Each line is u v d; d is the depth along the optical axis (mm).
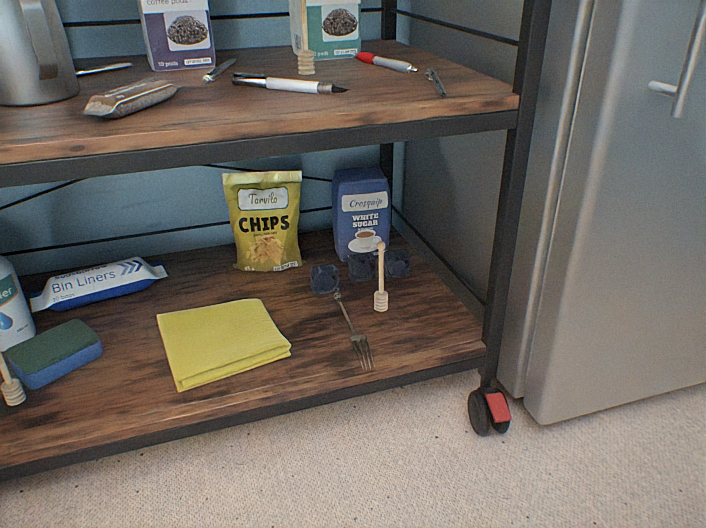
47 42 530
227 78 683
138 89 549
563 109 608
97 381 707
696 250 683
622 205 610
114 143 491
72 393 689
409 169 1041
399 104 566
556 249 658
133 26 849
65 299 818
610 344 718
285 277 918
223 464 766
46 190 878
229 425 681
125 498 722
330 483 737
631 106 552
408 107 559
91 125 515
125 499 721
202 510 705
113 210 969
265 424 828
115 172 501
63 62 585
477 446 787
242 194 871
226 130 515
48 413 660
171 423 654
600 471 748
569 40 580
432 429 815
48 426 643
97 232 979
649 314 713
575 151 599
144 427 645
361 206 906
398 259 899
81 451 632
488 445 788
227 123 515
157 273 888
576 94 601
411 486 731
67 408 667
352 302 852
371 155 1069
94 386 699
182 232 1026
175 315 786
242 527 684
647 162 592
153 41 704
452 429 815
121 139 491
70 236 968
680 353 774
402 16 964
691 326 752
